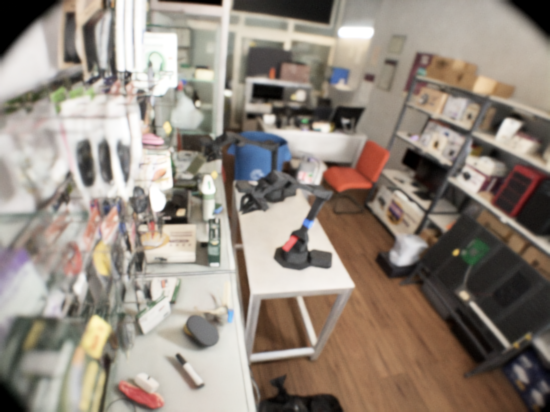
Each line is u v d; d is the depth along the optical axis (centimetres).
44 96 48.5
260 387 166.8
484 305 187.4
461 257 211.9
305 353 176.7
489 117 217.0
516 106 177.5
